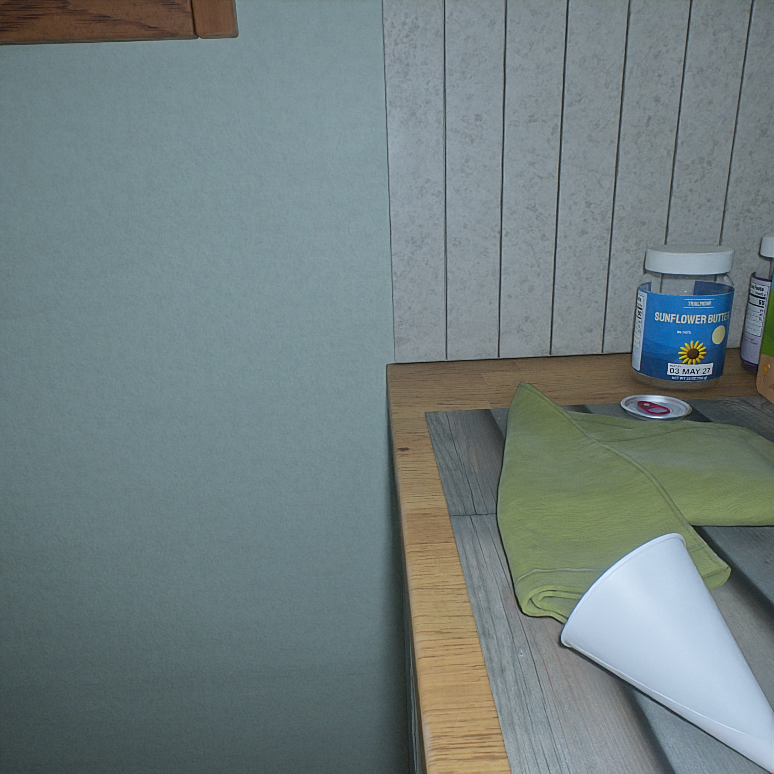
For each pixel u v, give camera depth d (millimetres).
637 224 707
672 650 246
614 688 276
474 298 728
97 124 666
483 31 640
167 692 911
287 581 856
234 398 769
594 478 413
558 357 753
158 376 758
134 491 806
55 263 711
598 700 270
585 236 710
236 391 767
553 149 679
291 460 799
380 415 783
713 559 333
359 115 671
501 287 726
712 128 677
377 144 681
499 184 689
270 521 826
